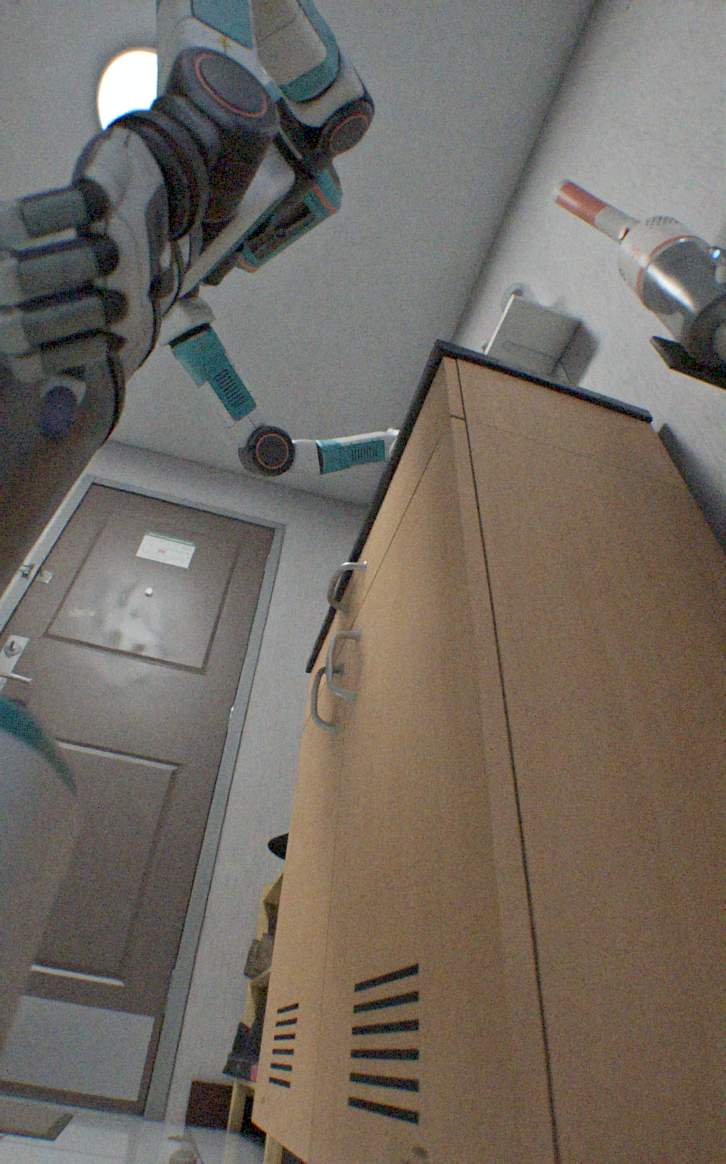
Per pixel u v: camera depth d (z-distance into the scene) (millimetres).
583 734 367
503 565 459
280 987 776
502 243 1712
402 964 382
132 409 2452
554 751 352
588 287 1060
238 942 1444
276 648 2079
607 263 1002
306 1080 539
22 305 228
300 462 1099
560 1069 239
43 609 1921
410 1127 310
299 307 2063
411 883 403
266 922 1442
